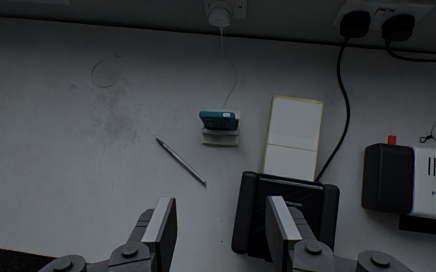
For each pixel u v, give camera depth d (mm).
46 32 700
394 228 579
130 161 637
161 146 637
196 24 652
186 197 617
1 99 681
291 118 578
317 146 565
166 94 654
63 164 647
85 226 623
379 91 622
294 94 634
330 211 499
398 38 537
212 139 619
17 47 699
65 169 645
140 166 634
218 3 537
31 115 670
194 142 633
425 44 612
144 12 631
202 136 634
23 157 656
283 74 642
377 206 517
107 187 632
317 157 610
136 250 90
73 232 623
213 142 618
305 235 108
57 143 655
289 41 673
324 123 620
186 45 669
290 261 96
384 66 629
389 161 523
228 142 616
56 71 682
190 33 673
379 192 518
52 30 699
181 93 652
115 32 687
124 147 643
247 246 503
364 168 586
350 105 622
